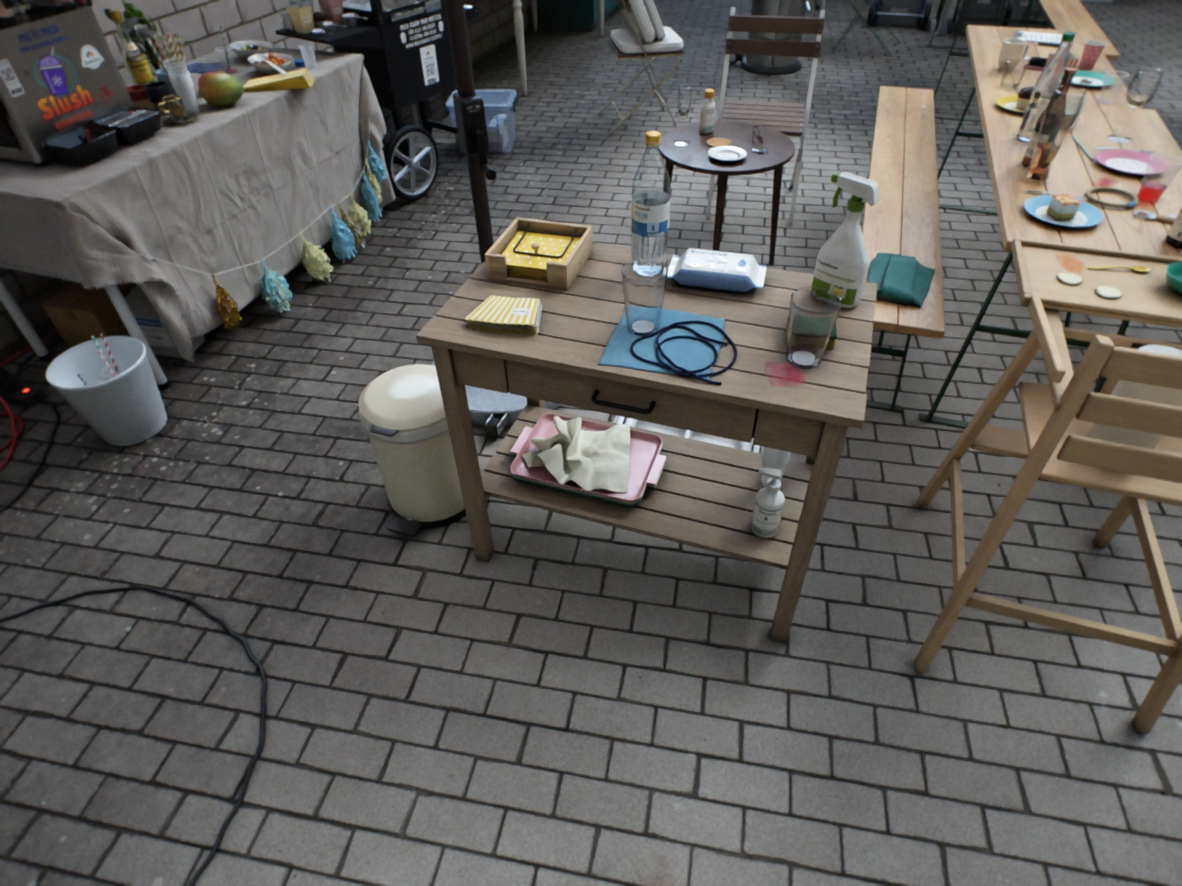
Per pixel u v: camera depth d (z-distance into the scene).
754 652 1.780
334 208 3.250
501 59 5.761
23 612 1.903
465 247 3.394
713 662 1.762
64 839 1.492
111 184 2.227
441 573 1.980
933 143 2.993
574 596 1.914
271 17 3.685
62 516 2.173
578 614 1.872
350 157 3.284
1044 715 1.644
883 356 2.683
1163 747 1.585
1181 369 1.209
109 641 1.842
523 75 4.954
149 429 2.401
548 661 1.773
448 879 1.422
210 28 3.359
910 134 3.074
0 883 1.433
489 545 1.981
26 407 2.565
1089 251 1.677
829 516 2.104
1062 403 1.302
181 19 3.210
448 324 1.525
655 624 1.845
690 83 5.192
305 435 2.420
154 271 2.388
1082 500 2.129
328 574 1.986
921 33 6.083
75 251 2.171
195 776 1.582
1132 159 2.096
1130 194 1.902
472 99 1.922
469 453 1.729
